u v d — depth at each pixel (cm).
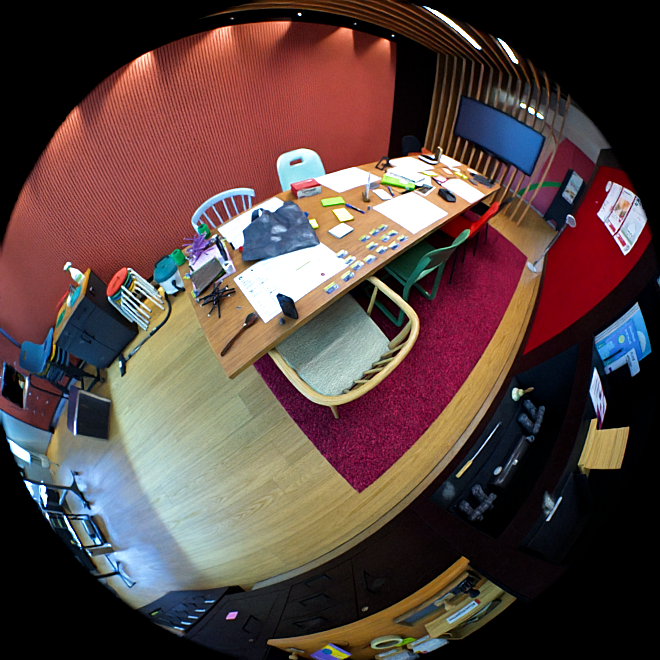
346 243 92.7
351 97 140.8
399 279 120.0
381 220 100.7
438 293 167.3
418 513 66.1
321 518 100.0
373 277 88.9
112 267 124.2
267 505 103.8
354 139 202.8
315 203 109.6
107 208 84.4
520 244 208.5
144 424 124.1
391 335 151.6
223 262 91.1
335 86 119.6
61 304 82.7
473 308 160.3
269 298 80.6
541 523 15.2
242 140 132.6
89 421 92.6
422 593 19.3
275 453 120.4
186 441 121.3
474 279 173.9
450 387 132.7
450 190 123.2
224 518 96.5
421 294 166.6
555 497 17.6
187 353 152.3
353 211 104.7
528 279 178.6
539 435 74.8
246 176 169.3
